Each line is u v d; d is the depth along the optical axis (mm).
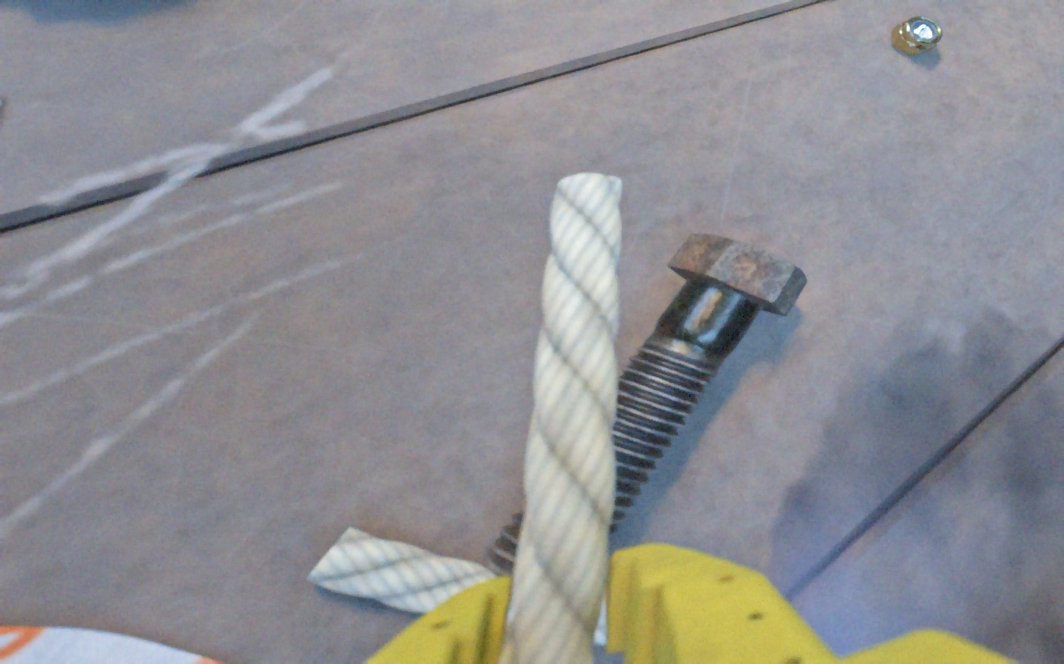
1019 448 226
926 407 222
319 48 213
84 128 179
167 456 151
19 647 127
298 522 153
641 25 265
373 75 215
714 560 87
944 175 281
